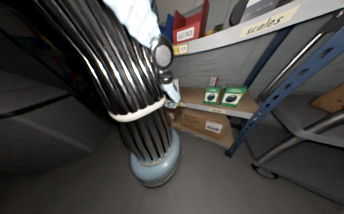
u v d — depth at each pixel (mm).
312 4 304
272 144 738
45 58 2074
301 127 466
